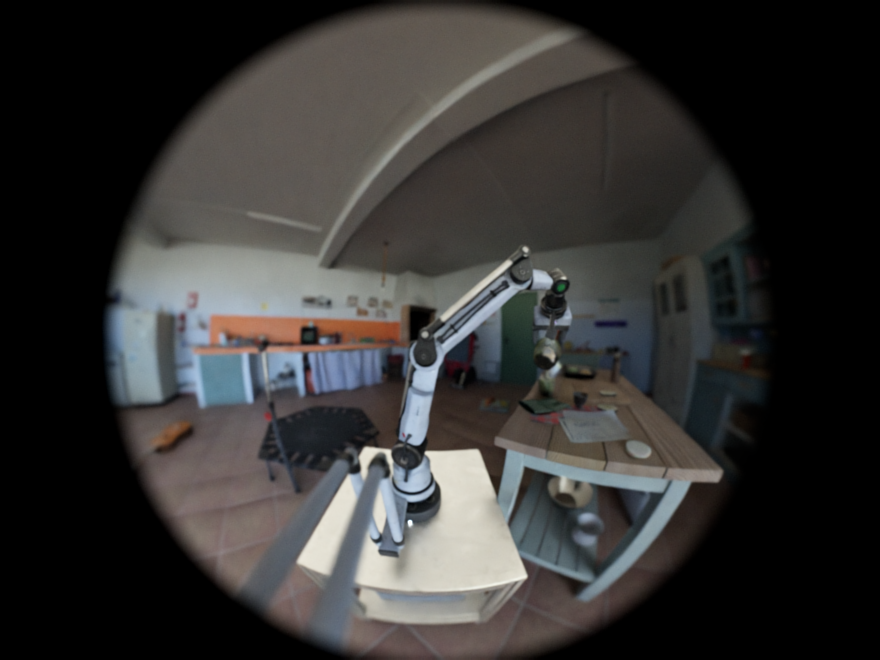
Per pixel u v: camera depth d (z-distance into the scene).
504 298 0.317
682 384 0.802
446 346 0.329
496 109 0.553
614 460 0.217
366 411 2.207
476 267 4.181
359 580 0.115
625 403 0.436
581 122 0.527
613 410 0.408
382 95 0.519
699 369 0.599
